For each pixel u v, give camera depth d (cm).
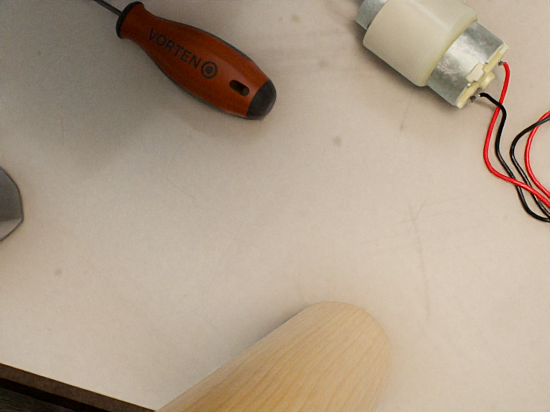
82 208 42.5
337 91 40.2
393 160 39.8
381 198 39.9
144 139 41.9
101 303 42.3
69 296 42.6
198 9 41.4
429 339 39.5
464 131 39.2
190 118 41.5
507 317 38.9
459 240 39.2
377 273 39.9
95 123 42.3
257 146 40.9
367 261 40.0
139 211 41.9
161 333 41.8
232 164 41.1
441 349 39.4
